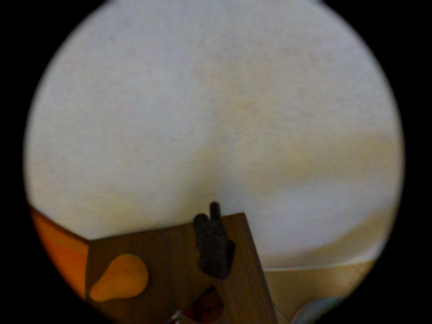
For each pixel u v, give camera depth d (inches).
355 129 6.45
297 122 6.46
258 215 13.82
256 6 3.74
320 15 3.66
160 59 4.44
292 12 3.74
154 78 4.80
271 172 9.10
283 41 4.34
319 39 4.16
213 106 5.91
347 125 6.34
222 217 13.34
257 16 3.93
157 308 9.58
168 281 10.65
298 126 6.61
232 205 12.53
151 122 5.91
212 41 4.34
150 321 9.04
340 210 12.62
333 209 12.49
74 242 11.63
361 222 14.86
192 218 12.95
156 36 3.99
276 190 10.54
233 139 7.33
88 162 6.68
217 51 4.57
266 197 11.33
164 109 5.63
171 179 8.66
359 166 8.28
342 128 6.49
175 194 9.84
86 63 4.03
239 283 10.31
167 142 6.75
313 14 3.68
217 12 3.82
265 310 9.14
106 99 4.93
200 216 4.51
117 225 11.62
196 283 10.49
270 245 21.82
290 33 4.16
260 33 4.24
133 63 4.36
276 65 4.88
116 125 5.70
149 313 9.37
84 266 20.00
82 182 7.52
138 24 3.68
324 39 4.14
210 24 4.01
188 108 5.78
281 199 11.45
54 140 5.51
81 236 12.20
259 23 4.05
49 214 9.09
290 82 5.26
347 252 27.00
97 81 4.47
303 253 26.13
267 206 12.41
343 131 6.60
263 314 9.01
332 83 5.11
